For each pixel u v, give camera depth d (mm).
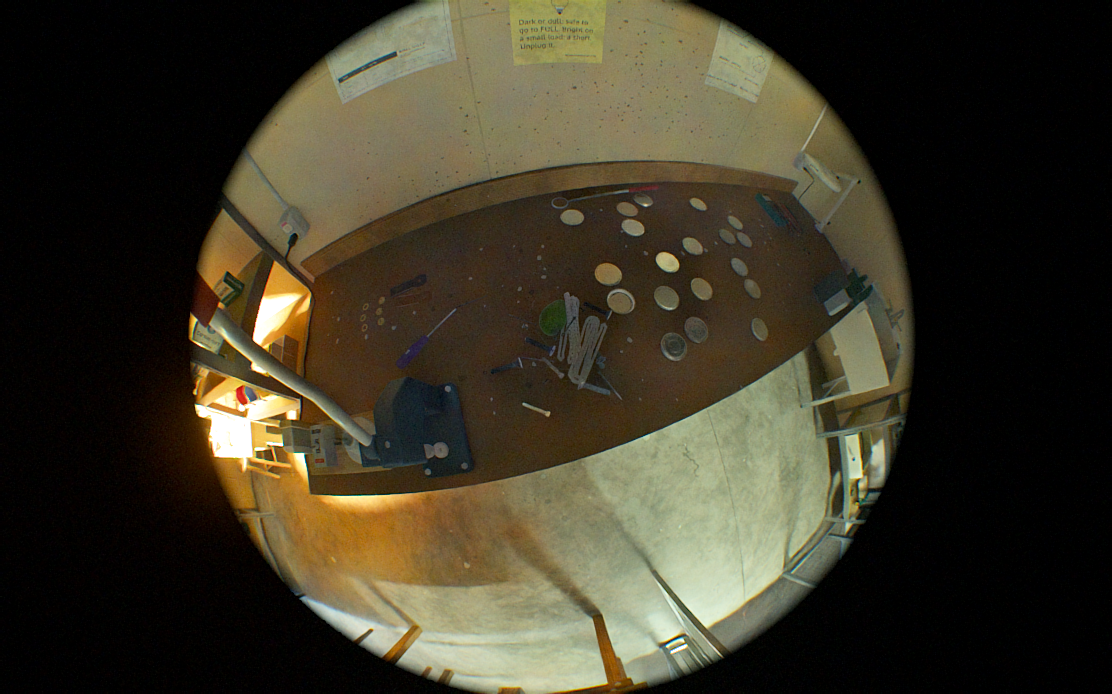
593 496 1191
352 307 598
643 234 670
